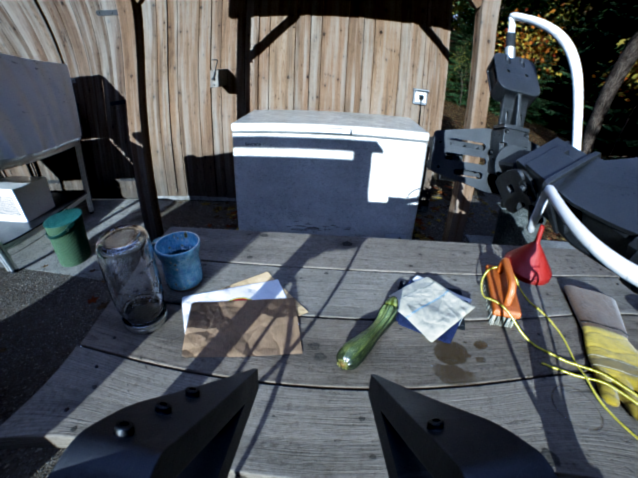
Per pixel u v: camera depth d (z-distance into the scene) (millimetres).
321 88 2427
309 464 334
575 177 163
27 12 2103
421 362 485
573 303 572
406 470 81
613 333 487
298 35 2216
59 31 2148
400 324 557
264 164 2034
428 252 776
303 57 2306
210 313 559
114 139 2646
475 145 313
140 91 1457
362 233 2247
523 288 652
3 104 1648
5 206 1923
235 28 2183
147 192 1726
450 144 303
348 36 2222
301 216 2203
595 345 466
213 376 451
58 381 384
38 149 1865
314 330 544
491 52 1278
